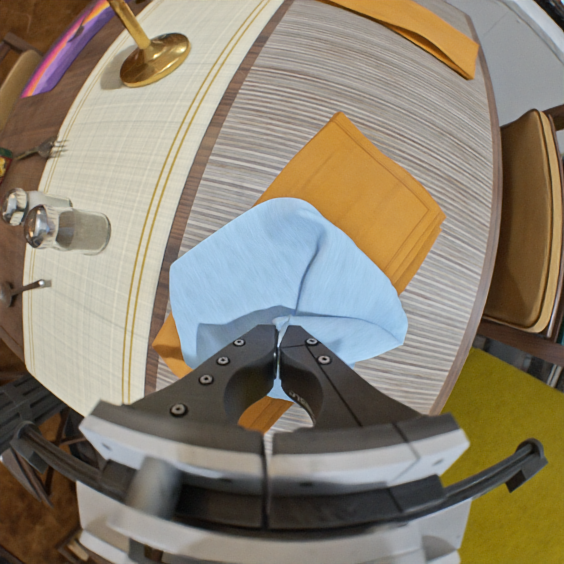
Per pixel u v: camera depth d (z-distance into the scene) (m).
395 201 0.161
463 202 0.184
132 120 0.177
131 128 0.178
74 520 0.707
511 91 0.313
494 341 0.974
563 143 0.283
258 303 0.171
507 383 0.585
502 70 0.272
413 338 0.195
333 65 0.171
